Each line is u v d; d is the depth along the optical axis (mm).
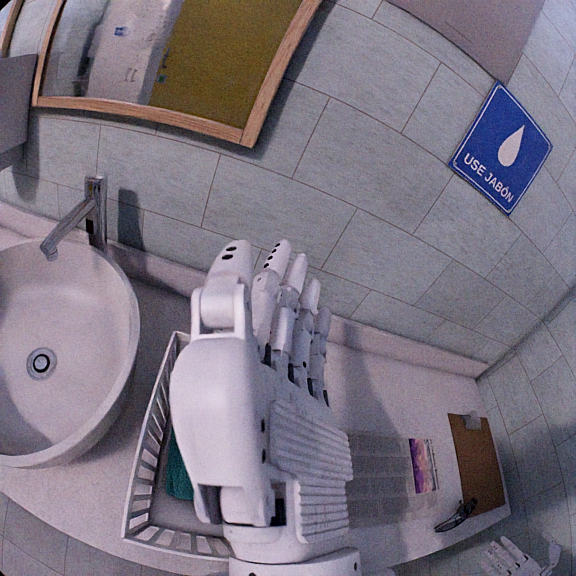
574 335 486
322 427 113
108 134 340
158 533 204
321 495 85
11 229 431
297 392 119
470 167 362
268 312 137
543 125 275
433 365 731
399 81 292
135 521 229
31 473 184
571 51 131
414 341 665
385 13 217
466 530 353
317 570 53
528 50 185
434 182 396
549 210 387
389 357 698
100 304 413
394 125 340
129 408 353
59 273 380
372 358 673
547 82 212
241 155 385
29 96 235
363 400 561
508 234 444
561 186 344
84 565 333
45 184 383
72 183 393
